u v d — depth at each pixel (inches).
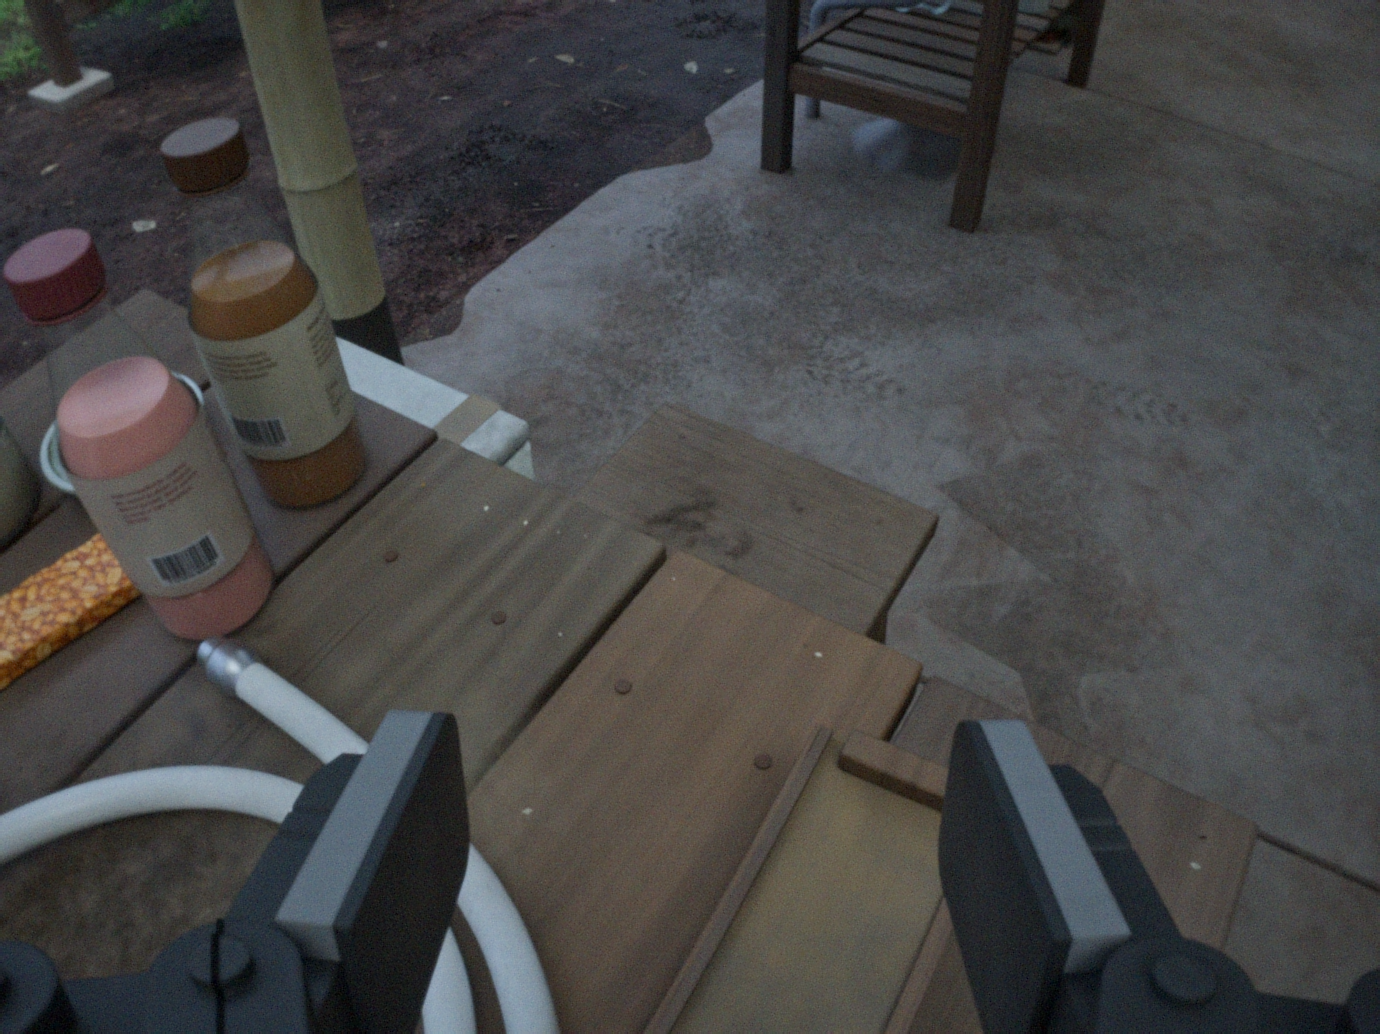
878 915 11.85
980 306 72.51
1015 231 80.00
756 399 65.30
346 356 49.54
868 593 32.96
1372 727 47.03
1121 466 60.86
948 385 66.23
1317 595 53.35
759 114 94.84
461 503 19.10
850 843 12.54
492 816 14.64
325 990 2.80
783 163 85.63
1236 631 51.81
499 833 14.45
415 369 67.92
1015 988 3.16
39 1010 2.35
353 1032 2.99
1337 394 65.99
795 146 90.02
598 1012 12.60
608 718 15.84
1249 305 73.44
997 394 65.60
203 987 2.48
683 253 77.35
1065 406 64.79
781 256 76.98
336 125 48.08
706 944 11.50
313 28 44.08
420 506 19.06
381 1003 3.11
